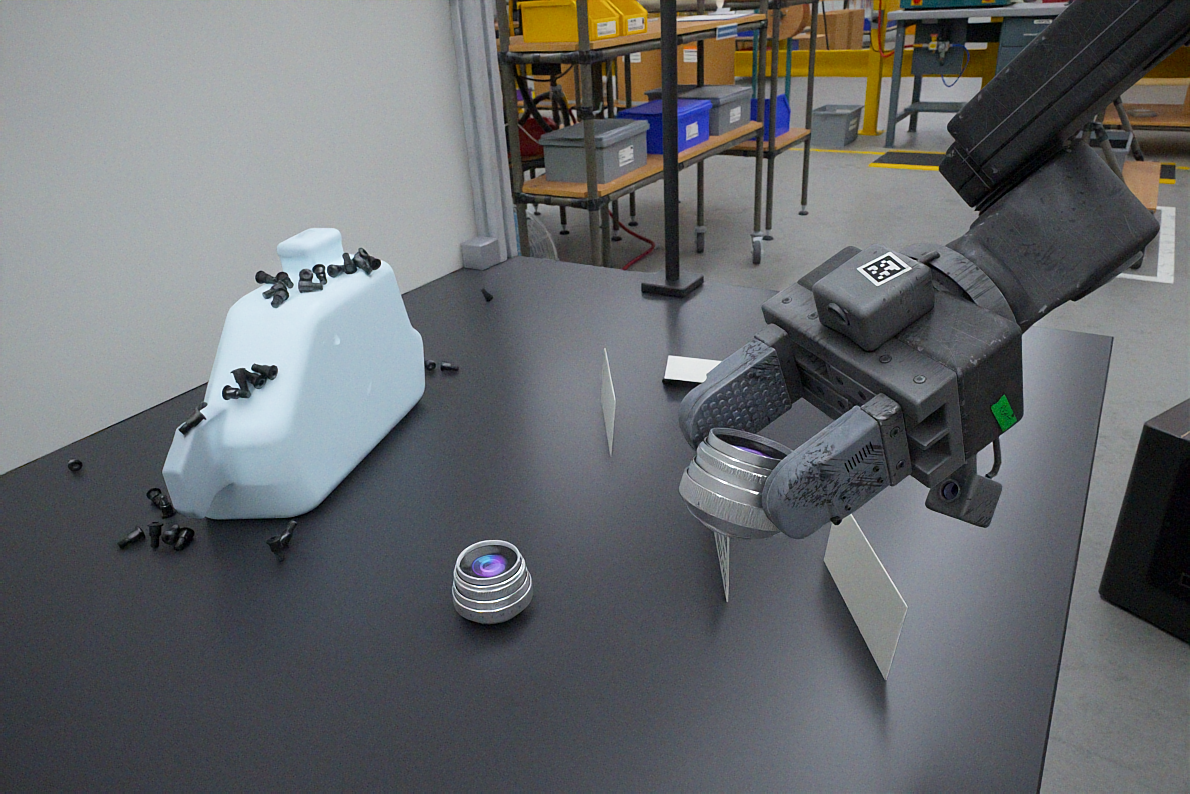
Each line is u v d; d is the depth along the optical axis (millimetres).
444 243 1137
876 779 402
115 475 706
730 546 571
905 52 5871
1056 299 349
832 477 317
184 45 780
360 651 500
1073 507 590
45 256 713
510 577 500
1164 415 1388
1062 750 1240
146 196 777
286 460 595
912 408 309
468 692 466
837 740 423
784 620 504
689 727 436
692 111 2710
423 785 413
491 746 432
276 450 587
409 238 1079
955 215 3858
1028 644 475
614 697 457
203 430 564
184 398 837
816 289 337
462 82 1096
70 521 646
